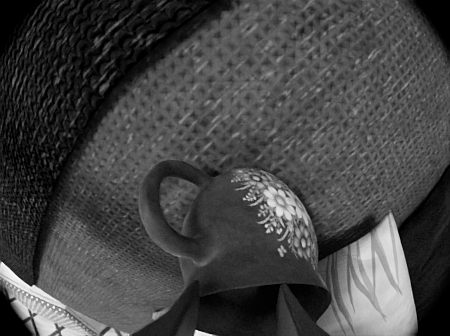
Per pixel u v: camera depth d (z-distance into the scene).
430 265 0.177
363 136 0.189
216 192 0.154
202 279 0.110
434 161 0.208
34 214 0.222
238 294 0.180
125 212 0.231
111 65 0.140
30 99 0.146
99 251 0.286
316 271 0.113
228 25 0.140
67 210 0.238
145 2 0.117
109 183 0.210
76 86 0.145
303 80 0.163
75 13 0.113
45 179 0.192
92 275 0.338
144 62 0.152
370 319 0.141
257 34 0.144
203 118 0.179
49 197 0.206
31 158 0.177
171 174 0.148
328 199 0.230
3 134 0.162
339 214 0.244
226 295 0.177
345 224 0.255
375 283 0.149
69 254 0.303
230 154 0.197
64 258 0.313
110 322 0.475
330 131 0.187
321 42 0.145
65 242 0.283
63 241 0.282
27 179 0.191
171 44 0.146
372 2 0.120
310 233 0.136
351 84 0.163
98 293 0.379
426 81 0.153
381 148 0.197
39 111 0.152
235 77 0.162
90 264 0.315
